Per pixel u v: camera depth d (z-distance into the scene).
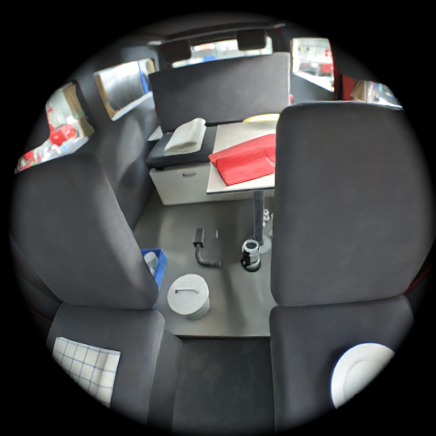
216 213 1.558
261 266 1.163
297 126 0.299
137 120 1.658
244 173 0.632
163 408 0.653
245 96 1.470
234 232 1.386
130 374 0.519
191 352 0.919
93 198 0.425
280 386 0.447
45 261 0.555
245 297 1.043
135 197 1.601
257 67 1.335
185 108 1.550
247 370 0.833
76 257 0.525
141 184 1.710
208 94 1.476
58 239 0.488
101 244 0.485
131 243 0.559
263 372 0.817
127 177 1.494
